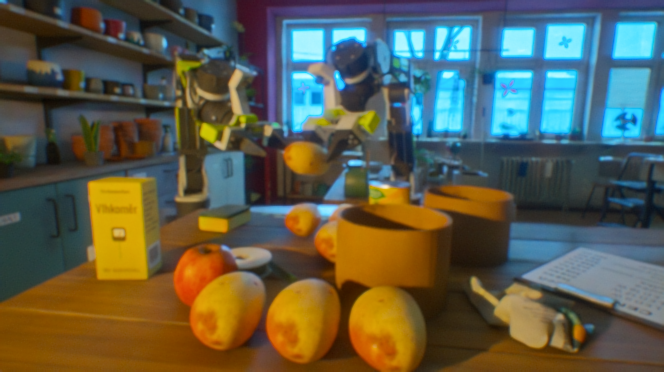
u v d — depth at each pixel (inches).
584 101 184.15
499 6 170.99
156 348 13.01
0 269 51.97
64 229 62.50
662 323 14.85
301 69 201.27
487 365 12.32
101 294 17.04
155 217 19.58
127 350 12.87
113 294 17.06
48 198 59.02
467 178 64.40
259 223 29.48
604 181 163.90
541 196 182.41
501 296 16.61
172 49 109.12
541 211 187.83
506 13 177.74
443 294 15.73
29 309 15.63
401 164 40.66
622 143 171.36
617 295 17.29
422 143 192.83
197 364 12.17
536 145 185.63
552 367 12.26
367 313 11.81
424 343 11.39
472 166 191.39
